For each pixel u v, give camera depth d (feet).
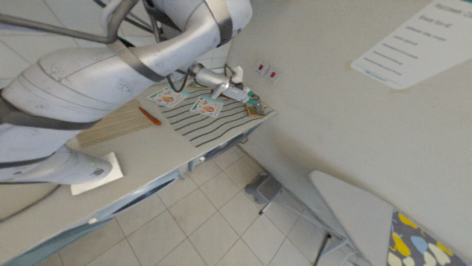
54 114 0.499
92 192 1.333
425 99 1.447
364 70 1.644
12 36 1.216
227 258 3.232
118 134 1.767
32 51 1.358
